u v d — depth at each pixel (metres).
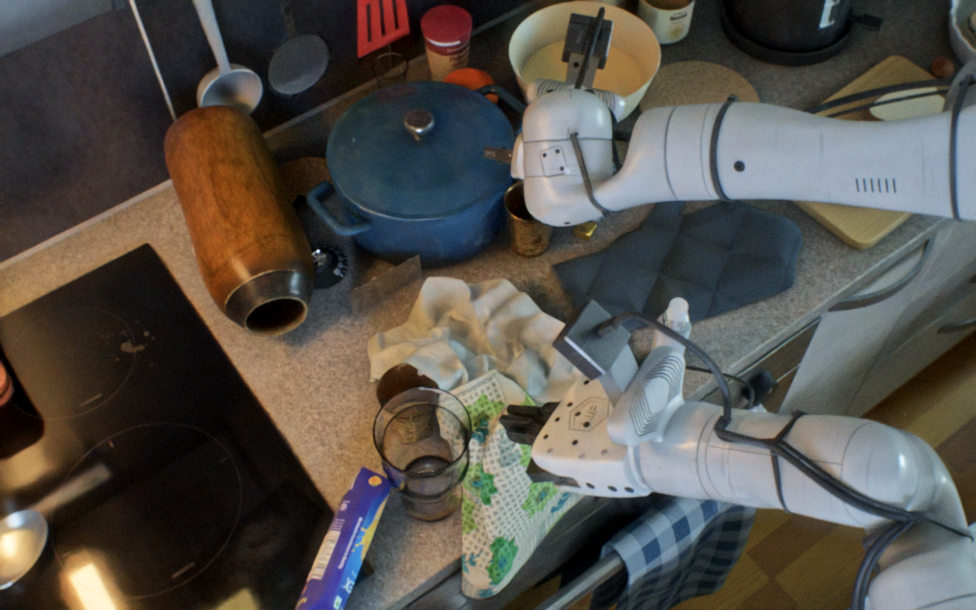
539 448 0.845
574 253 1.213
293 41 1.190
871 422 0.657
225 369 1.121
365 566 0.991
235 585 0.982
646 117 0.745
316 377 1.121
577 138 0.769
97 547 1.006
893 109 1.302
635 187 0.749
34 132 1.116
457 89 1.224
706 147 0.713
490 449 0.958
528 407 0.916
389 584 0.987
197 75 1.198
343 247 1.223
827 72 1.383
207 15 1.077
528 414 0.913
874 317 1.459
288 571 0.990
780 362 1.235
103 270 1.201
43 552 1.004
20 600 0.977
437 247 1.159
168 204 1.266
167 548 1.005
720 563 1.401
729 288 1.166
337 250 1.212
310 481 1.043
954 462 2.038
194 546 1.005
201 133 1.130
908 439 0.664
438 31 1.291
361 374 1.122
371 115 1.187
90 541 1.010
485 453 0.965
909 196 0.656
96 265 1.213
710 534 1.322
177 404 1.097
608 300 1.162
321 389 1.112
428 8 1.353
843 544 1.945
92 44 1.086
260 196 1.093
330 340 1.148
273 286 1.052
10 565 0.995
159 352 1.135
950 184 0.634
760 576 1.911
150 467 1.055
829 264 1.198
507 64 1.401
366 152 1.153
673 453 0.759
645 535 1.190
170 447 1.068
